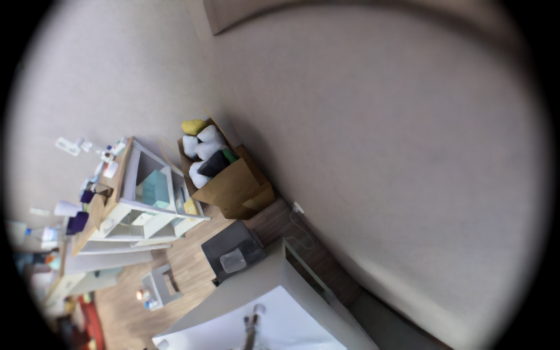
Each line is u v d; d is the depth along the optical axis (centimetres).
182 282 51.4
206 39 22.6
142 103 30.4
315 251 68.5
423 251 6.1
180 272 55.7
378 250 14.8
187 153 33.4
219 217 82.5
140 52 16.4
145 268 49.7
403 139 5.7
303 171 26.3
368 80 5.6
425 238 5.8
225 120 77.5
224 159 28.6
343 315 26.7
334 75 7.6
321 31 5.3
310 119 14.2
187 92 44.9
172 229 66.4
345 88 7.7
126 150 28.1
